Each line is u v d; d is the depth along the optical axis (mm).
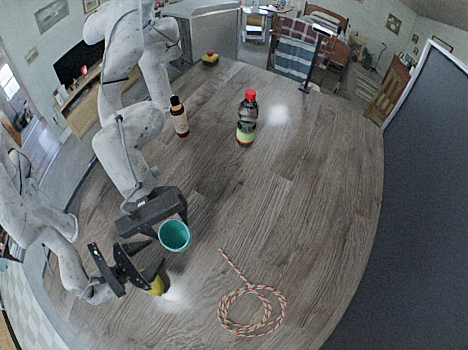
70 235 417
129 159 249
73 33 936
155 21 418
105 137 223
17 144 1329
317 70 2382
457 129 148
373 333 141
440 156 236
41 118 1901
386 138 703
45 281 251
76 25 895
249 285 428
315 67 2426
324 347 250
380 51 2404
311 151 680
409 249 254
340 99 2054
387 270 302
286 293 421
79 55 1134
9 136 1013
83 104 1418
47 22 448
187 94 822
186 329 339
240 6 2993
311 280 438
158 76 617
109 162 240
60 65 946
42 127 1762
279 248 500
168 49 534
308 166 646
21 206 106
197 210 555
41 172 1328
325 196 587
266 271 462
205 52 1692
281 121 751
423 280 122
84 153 1519
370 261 428
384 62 2534
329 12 2412
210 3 1330
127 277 285
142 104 289
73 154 1505
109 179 588
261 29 2715
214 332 342
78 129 1486
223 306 393
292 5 2721
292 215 554
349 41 2552
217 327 354
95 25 190
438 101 249
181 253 482
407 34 1475
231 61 988
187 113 758
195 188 592
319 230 525
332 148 692
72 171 1396
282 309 382
